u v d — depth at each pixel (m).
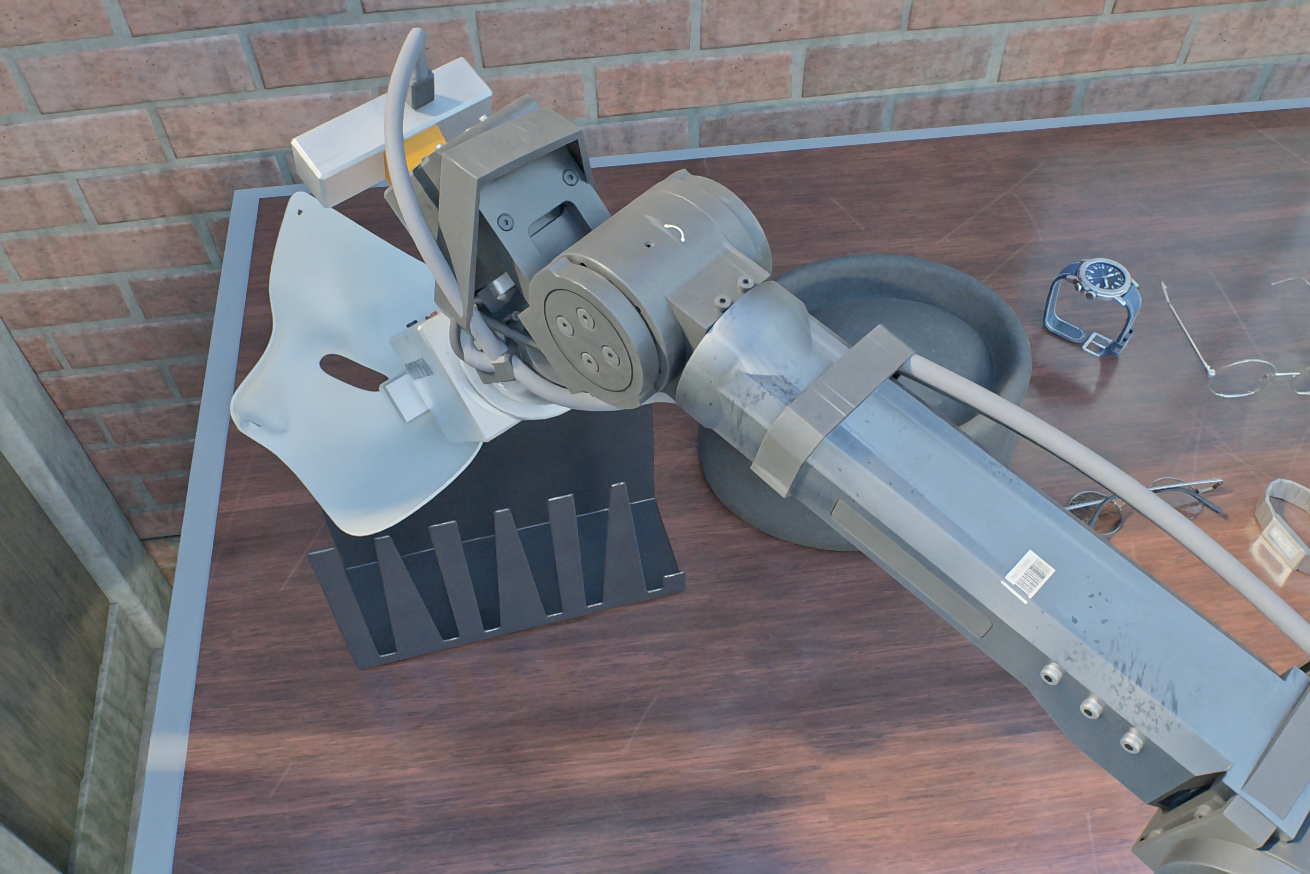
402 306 0.659
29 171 1.235
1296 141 1.187
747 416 0.388
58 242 1.314
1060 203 1.132
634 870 0.742
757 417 0.385
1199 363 1.001
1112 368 0.999
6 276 1.342
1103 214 1.121
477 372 0.470
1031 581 0.356
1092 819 0.758
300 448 0.621
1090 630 0.350
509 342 0.470
